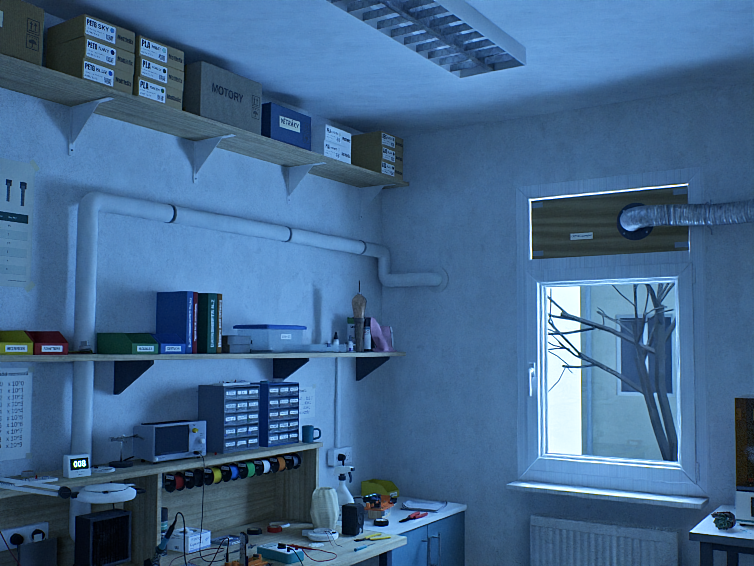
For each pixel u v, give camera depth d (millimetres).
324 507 3371
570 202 3933
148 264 3132
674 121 3657
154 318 3147
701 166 3579
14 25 2423
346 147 3838
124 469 2744
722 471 3448
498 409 4054
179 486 2932
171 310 3085
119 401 2993
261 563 2834
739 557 3386
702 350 3528
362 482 4169
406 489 4321
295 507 3593
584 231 3884
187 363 3280
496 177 4142
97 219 2837
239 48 3142
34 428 2696
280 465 3387
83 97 2751
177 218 3147
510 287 4060
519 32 2965
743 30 2910
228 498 3414
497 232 4119
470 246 4200
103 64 2690
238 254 3553
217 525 3354
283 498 3634
